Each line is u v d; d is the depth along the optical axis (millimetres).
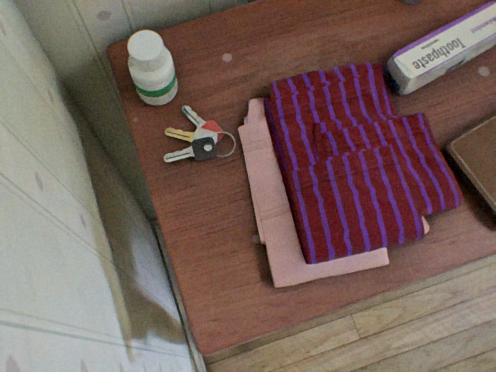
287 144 506
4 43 407
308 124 512
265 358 1234
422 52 518
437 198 487
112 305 490
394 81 535
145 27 586
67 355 315
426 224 490
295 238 484
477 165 503
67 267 378
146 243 962
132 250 746
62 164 473
